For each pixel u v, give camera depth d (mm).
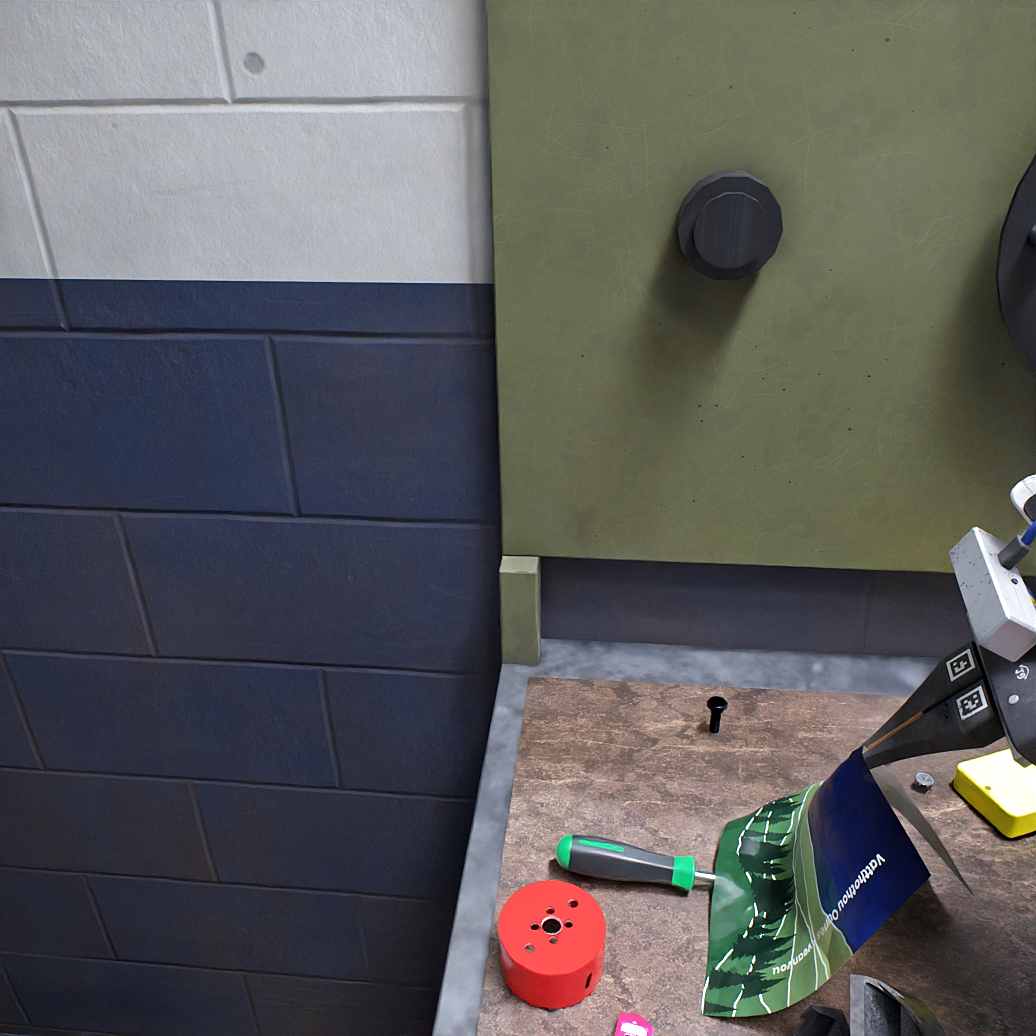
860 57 700
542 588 1000
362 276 847
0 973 1482
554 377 854
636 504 912
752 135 735
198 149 805
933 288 780
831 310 798
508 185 773
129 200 834
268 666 1097
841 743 877
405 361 885
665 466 888
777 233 742
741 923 698
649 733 893
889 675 966
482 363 878
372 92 768
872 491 879
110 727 1175
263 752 1170
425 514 969
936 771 843
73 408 948
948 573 940
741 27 698
